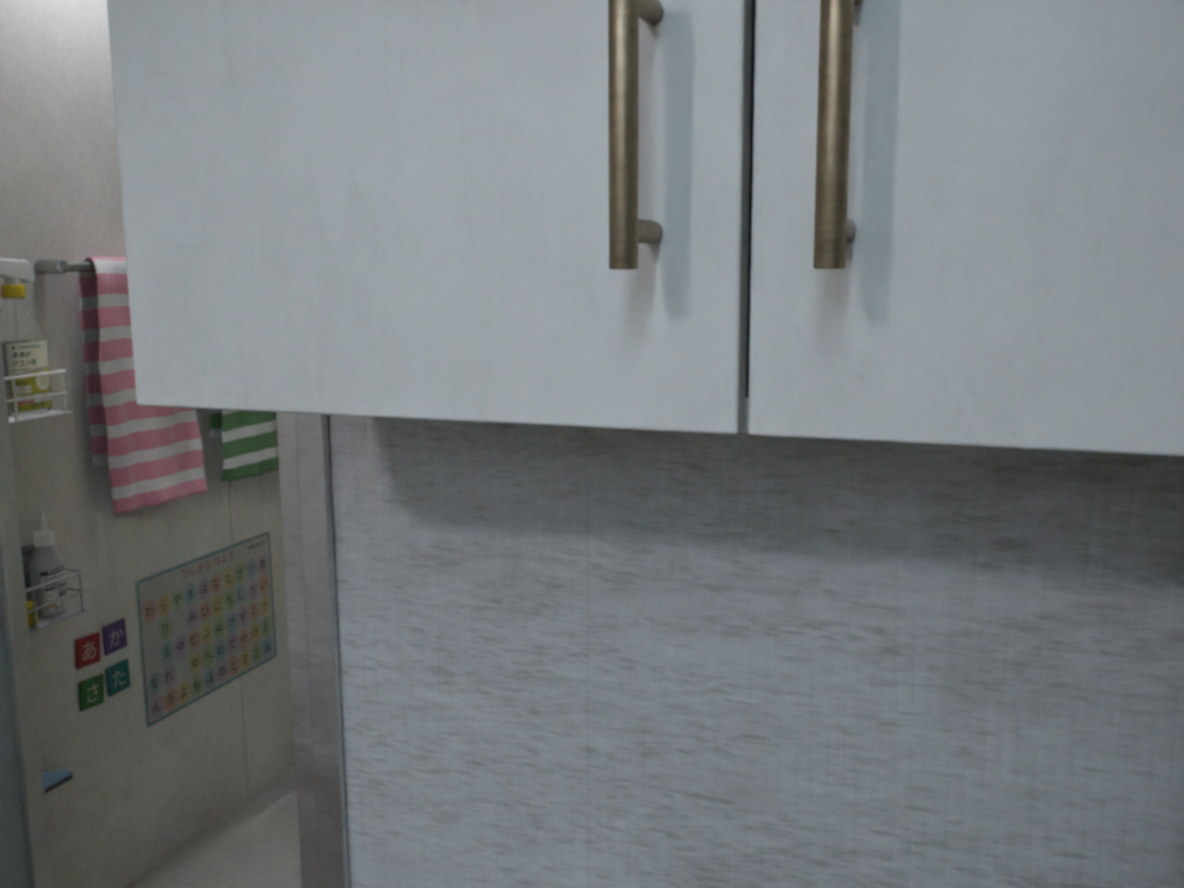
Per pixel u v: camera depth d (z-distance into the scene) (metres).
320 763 0.778
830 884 0.669
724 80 0.418
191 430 2.166
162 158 0.511
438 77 0.458
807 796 0.666
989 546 0.606
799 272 0.420
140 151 0.514
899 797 0.646
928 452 0.609
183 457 2.150
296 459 0.749
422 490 0.723
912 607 0.626
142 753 2.159
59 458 1.929
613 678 0.698
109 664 2.065
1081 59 0.376
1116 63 0.373
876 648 0.637
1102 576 0.589
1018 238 0.392
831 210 0.372
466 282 0.468
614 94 0.392
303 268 0.494
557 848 0.732
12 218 1.813
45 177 1.871
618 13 0.386
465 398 0.477
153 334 0.529
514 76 0.446
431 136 0.463
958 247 0.399
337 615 0.762
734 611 0.663
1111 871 0.611
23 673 1.500
